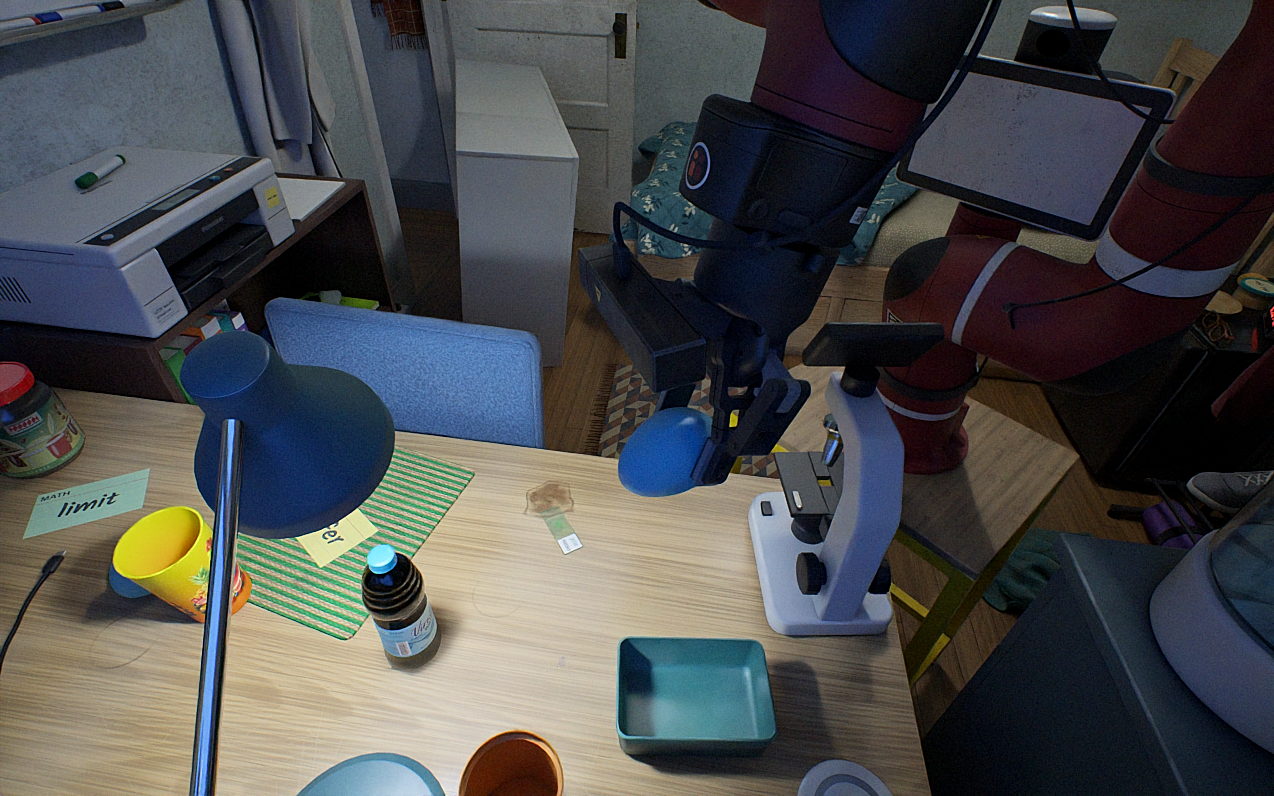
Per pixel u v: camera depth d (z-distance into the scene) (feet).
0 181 3.416
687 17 8.510
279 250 4.119
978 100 2.413
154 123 4.306
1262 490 1.581
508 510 2.695
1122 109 2.111
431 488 2.758
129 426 3.035
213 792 1.048
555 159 5.914
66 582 2.370
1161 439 5.731
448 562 2.483
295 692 2.076
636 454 1.379
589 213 10.046
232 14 4.645
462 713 2.038
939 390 2.972
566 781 1.892
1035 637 2.239
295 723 2.000
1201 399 5.410
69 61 3.703
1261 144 1.566
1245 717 1.565
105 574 2.401
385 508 2.665
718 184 1.001
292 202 4.596
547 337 7.180
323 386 1.314
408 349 2.928
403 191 10.735
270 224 3.969
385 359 2.997
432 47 8.946
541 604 2.351
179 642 2.199
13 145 3.459
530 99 7.363
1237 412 4.673
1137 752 1.713
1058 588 2.149
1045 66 2.247
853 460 1.901
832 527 2.074
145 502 2.676
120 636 2.210
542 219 6.265
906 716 2.068
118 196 3.387
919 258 2.541
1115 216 1.974
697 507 2.735
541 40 8.580
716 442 1.271
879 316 7.152
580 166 9.615
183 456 2.890
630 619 2.313
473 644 2.221
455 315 8.289
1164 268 1.863
